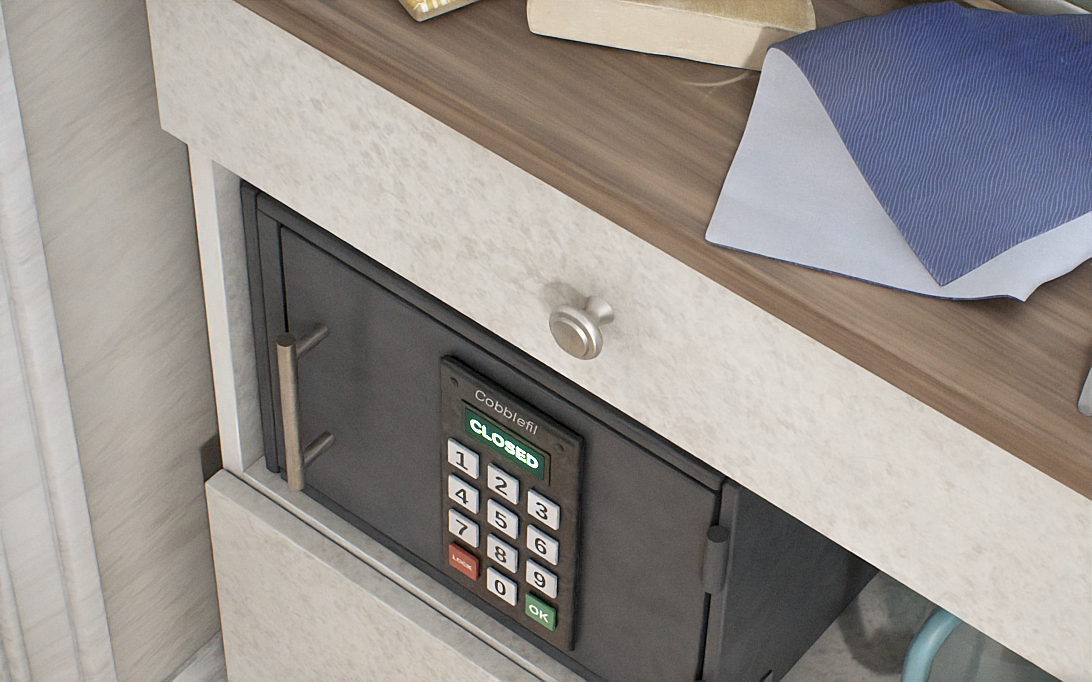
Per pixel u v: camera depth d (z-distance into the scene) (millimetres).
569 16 1289
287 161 1408
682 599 1482
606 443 1436
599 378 1347
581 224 1279
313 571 1674
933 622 1437
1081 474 1149
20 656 1677
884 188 1223
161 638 1835
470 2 1309
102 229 1543
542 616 1564
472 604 1634
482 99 1270
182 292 1644
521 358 1441
